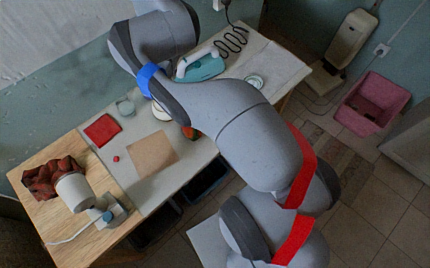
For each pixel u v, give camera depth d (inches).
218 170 66.52
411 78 71.41
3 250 34.60
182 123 15.41
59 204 34.28
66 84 33.77
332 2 74.72
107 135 38.99
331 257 61.17
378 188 69.20
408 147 64.37
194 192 68.21
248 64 45.99
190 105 14.53
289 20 90.99
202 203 67.76
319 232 16.24
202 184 68.46
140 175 36.11
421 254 61.42
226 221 14.30
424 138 59.47
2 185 37.95
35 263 38.74
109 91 40.37
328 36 83.04
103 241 32.00
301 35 91.23
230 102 13.69
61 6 26.76
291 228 14.05
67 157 34.53
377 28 69.82
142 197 34.66
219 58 42.92
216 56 42.73
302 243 14.66
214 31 49.58
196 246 37.91
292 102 83.22
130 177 36.05
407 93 73.12
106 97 40.81
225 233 14.57
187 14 17.87
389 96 77.54
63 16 27.58
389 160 73.13
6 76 27.68
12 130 32.74
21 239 40.00
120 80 40.45
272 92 42.97
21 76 28.82
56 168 35.44
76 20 28.88
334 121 79.61
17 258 35.93
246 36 49.67
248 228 13.60
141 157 37.42
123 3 31.57
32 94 31.27
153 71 15.82
